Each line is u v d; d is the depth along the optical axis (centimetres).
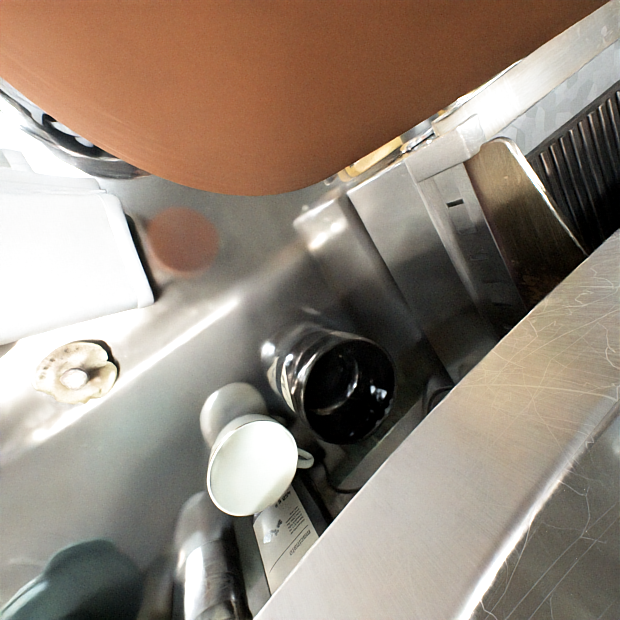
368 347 36.0
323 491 41.4
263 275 36.3
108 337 30.8
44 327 23.0
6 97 22.6
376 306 42.9
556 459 8.3
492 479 8.6
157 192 31.6
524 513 7.7
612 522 8.7
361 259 41.4
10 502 29.3
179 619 30.1
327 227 39.1
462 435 10.0
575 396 9.3
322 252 39.1
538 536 7.7
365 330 42.4
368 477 44.1
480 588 7.2
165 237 32.1
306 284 38.5
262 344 36.8
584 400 9.1
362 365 39.9
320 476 41.1
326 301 39.8
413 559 8.1
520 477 8.3
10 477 29.1
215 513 36.1
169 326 32.8
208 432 35.1
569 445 8.4
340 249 40.1
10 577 29.8
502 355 11.9
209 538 36.0
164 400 33.1
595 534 8.5
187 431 34.2
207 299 34.1
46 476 30.0
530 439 8.9
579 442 8.4
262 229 35.9
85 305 24.3
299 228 37.7
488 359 12.1
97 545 32.0
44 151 28.4
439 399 48.4
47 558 30.6
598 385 9.3
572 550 8.2
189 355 33.7
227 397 35.6
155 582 34.2
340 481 42.3
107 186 30.1
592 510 8.4
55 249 23.7
